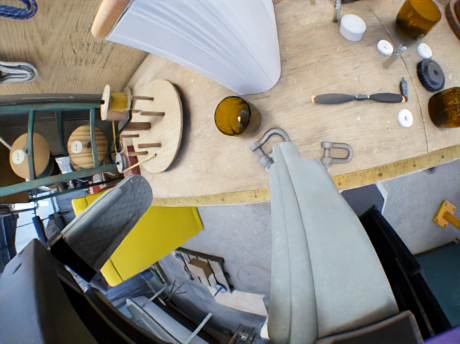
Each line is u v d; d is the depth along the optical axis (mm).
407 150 150
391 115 161
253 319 1708
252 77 223
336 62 201
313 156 270
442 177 345
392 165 175
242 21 110
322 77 227
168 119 395
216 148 389
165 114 400
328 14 167
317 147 263
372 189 624
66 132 751
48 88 295
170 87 374
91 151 684
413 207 547
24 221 1512
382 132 180
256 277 1497
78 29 184
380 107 173
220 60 161
